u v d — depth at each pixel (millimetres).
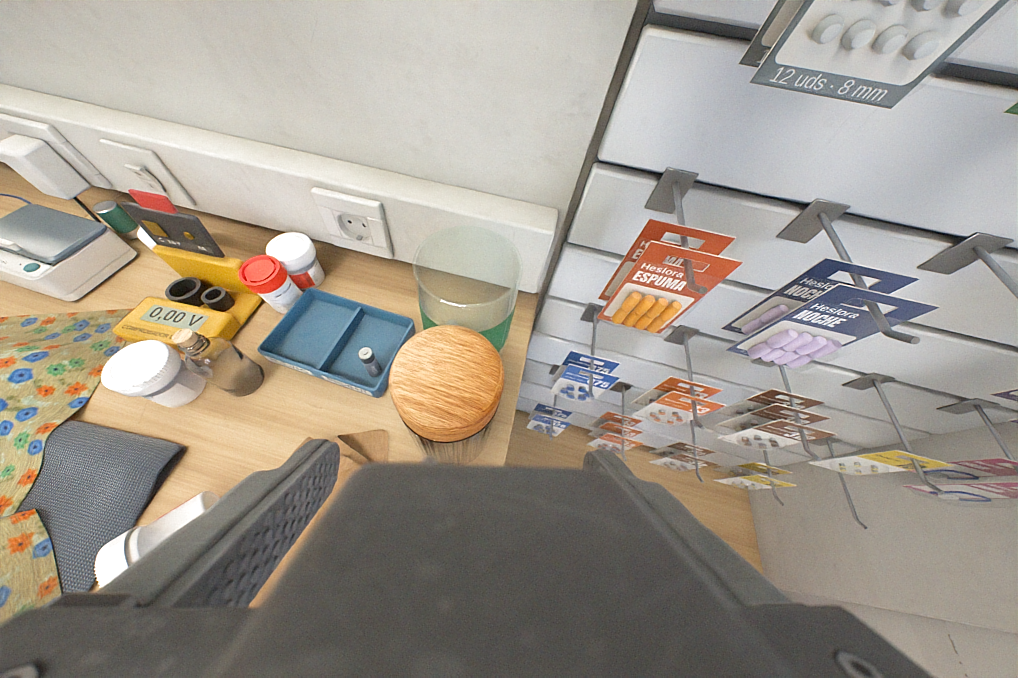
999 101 198
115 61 332
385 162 349
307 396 351
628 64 244
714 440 706
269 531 78
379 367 359
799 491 674
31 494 279
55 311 385
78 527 268
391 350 386
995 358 351
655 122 253
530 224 322
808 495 654
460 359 221
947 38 123
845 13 124
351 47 267
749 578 65
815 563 611
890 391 436
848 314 231
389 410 350
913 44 124
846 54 133
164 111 368
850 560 558
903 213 261
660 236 246
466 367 218
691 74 224
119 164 398
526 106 270
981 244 262
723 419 618
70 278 380
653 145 266
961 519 446
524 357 400
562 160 299
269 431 328
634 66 229
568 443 832
